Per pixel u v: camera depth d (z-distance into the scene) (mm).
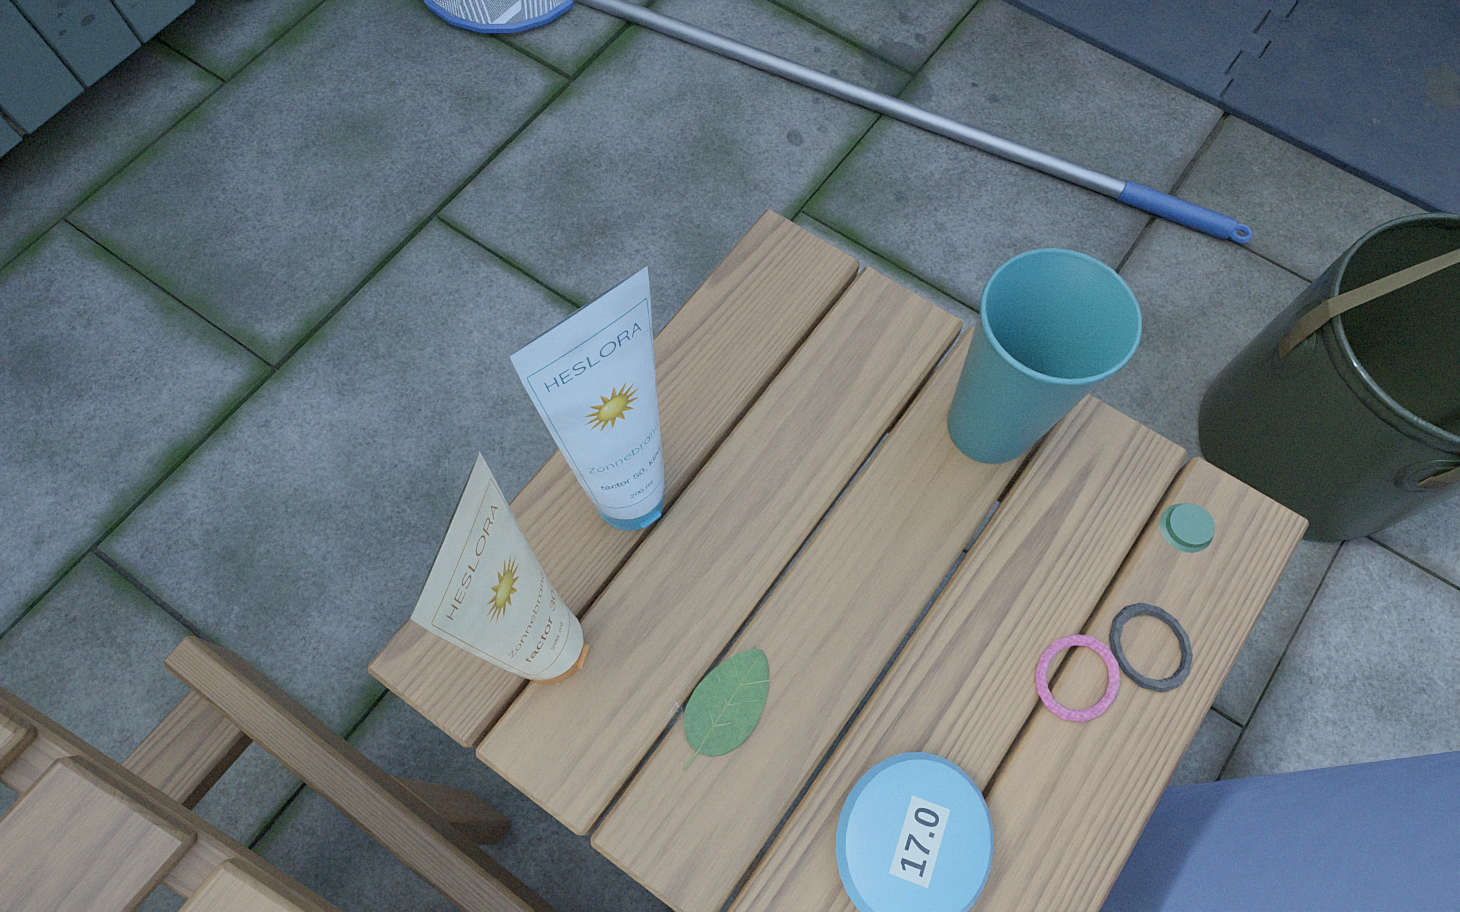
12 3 911
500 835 787
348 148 1067
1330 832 450
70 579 886
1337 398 742
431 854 534
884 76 1110
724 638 435
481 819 707
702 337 491
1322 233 1034
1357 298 712
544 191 1047
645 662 430
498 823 759
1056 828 406
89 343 975
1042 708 426
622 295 304
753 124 1083
